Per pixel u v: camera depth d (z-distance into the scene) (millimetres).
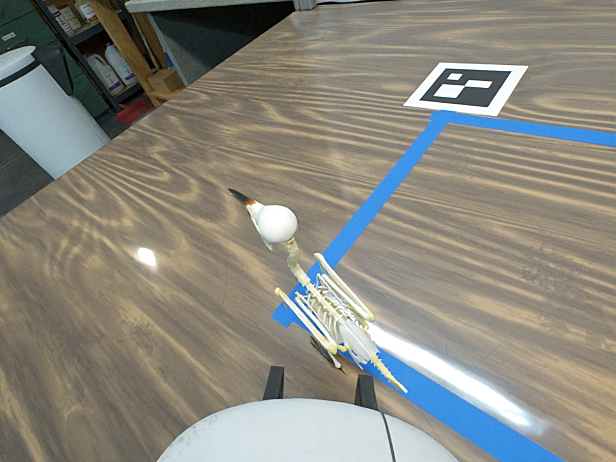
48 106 1463
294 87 421
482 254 205
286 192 292
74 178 417
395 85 360
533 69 314
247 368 198
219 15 1311
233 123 401
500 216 220
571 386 152
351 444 60
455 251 212
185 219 305
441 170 261
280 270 238
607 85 274
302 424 64
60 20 2222
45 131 1493
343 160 300
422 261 213
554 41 335
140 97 2726
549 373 157
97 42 2699
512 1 417
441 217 232
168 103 495
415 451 63
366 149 302
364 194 266
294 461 56
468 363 169
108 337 240
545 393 153
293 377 187
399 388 138
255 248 259
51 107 1473
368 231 240
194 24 1250
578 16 354
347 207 261
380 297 205
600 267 182
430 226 229
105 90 2512
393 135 305
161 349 222
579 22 346
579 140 244
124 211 340
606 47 307
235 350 207
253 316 220
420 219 235
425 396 164
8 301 295
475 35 385
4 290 307
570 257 190
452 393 162
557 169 232
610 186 213
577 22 347
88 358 233
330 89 393
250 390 189
